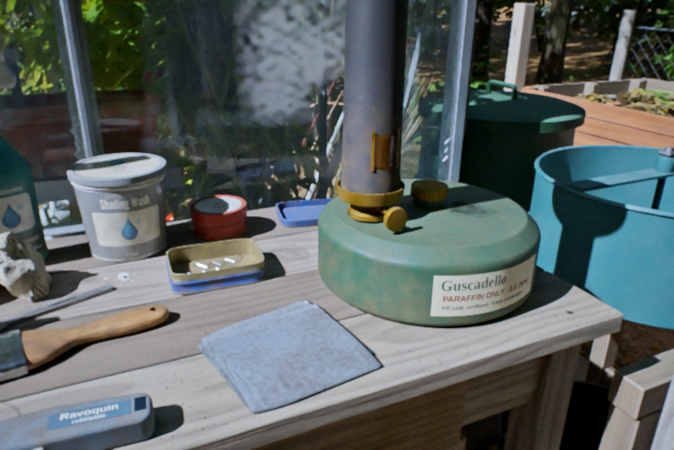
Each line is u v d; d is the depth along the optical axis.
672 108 2.802
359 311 0.574
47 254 0.676
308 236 0.753
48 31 1.095
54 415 0.395
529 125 1.133
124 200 0.638
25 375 0.470
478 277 0.522
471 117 1.159
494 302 0.540
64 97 0.890
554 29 5.046
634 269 0.762
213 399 0.445
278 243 0.730
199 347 0.509
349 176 0.556
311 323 0.542
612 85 3.374
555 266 0.859
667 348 1.902
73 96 0.745
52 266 0.660
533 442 0.626
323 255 0.600
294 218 0.806
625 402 0.641
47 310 0.561
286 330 0.530
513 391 0.589
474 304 0.533
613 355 1.361
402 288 0.529
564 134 1.195
